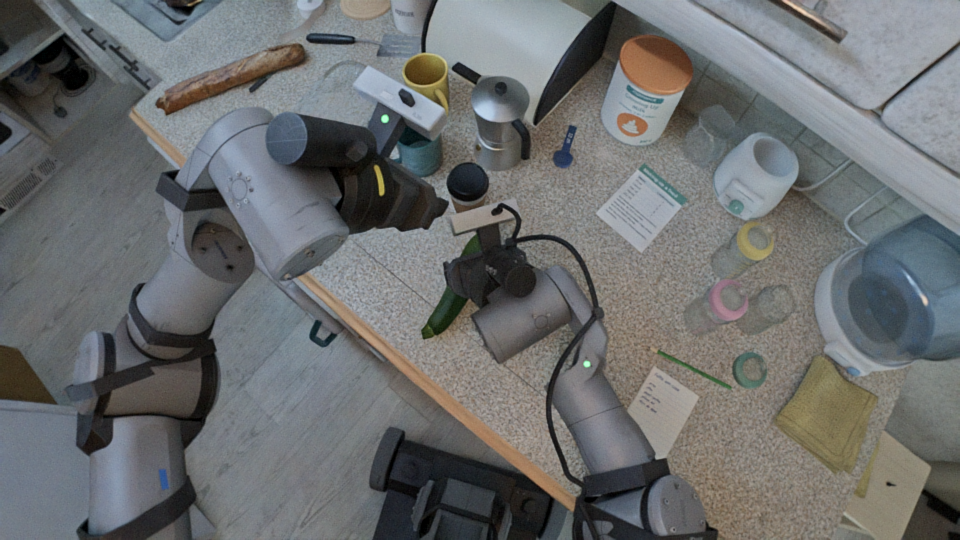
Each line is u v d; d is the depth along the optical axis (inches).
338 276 32.79
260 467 62.13
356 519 60.05
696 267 32.64
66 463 45.07
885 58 13.92
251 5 41.51
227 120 12.88
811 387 28.36
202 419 18.70
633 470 18.46
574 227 33.67
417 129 17.41
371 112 36.98
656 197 34.34
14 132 66.09
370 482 55.52
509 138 31.88
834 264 30.34
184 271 14.42
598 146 35.74
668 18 19.08
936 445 50.78
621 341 31.12
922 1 12.25
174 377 17.29
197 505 60.38
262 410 64.58
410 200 19.55
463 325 31.62
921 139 14.94
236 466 62.14
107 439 15.57
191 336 16.26
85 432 15.67
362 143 13.58
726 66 19.17
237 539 59.04
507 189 34.66
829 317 29.41
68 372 66.24
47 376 66.07
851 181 30.54
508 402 30.05
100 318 68.96
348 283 32.62
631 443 19.31
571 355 30.90
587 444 19.88
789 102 18.01
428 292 32.34
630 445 19.26
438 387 30.35
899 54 13.55
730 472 28.27
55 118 74.09
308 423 64.03
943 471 54.50
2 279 71.36
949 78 13.12
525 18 32.64
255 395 65.23
